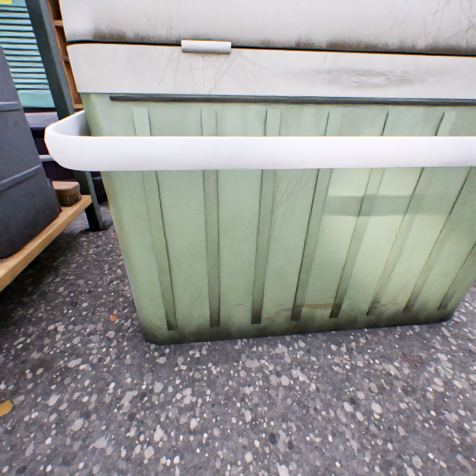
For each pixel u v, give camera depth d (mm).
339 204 302
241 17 208
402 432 294
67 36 211
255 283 345
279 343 397
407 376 353
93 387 334
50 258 591
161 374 351
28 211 445
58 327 418
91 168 196
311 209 299
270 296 363
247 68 224
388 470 264
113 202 279
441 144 214
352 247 333
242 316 377
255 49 219
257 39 215
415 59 235
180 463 266
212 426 296
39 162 481
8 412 306
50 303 465
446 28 227
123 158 192
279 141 199
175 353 379
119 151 189
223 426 297
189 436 287
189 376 349
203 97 230
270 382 343
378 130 264
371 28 221
